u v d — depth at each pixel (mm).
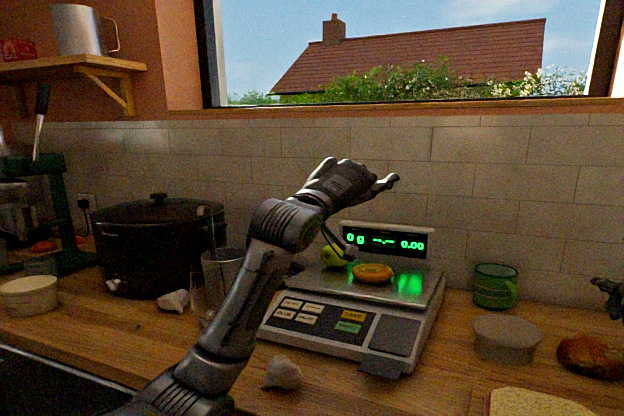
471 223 950
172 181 1304
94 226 942
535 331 801
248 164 1164
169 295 879
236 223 1243
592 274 874
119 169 1390
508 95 5055
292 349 739
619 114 777
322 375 660
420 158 956
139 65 1199
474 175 917
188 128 1217
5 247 1338
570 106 813
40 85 1038
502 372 667
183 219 922
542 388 625
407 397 606
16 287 872
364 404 591
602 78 906
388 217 1032
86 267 1182
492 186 908
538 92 4827
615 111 785
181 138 1239
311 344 717
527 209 891
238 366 510
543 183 864
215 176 1226
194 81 1328
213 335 504
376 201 1033
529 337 778
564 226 871
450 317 861
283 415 568
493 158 891
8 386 879
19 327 824
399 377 654
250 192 1188
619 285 593
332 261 900
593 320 846
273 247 502
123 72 1231
